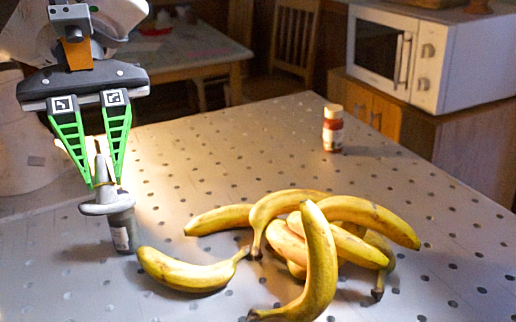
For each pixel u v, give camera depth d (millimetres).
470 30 1190
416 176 834
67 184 850
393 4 1459
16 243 714
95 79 451
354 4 1515
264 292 592
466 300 565
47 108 429
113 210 398
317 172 865
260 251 640
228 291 602
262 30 3454
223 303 579
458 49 1202
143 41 2568
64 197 809
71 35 408
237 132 1048
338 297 578
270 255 644
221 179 859
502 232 679
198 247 682
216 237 701
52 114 427
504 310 549
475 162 1401
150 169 909
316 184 826
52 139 863
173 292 601
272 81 2718
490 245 654
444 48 1182
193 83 3346
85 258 672
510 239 664
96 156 420
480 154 1394
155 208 790
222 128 1073
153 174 890
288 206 678
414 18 1262
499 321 534
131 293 603
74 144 434
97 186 414
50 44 465
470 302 561
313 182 833
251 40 3597
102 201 410
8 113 776
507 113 1362
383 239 633
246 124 1087
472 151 1371
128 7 467
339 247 556
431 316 545
